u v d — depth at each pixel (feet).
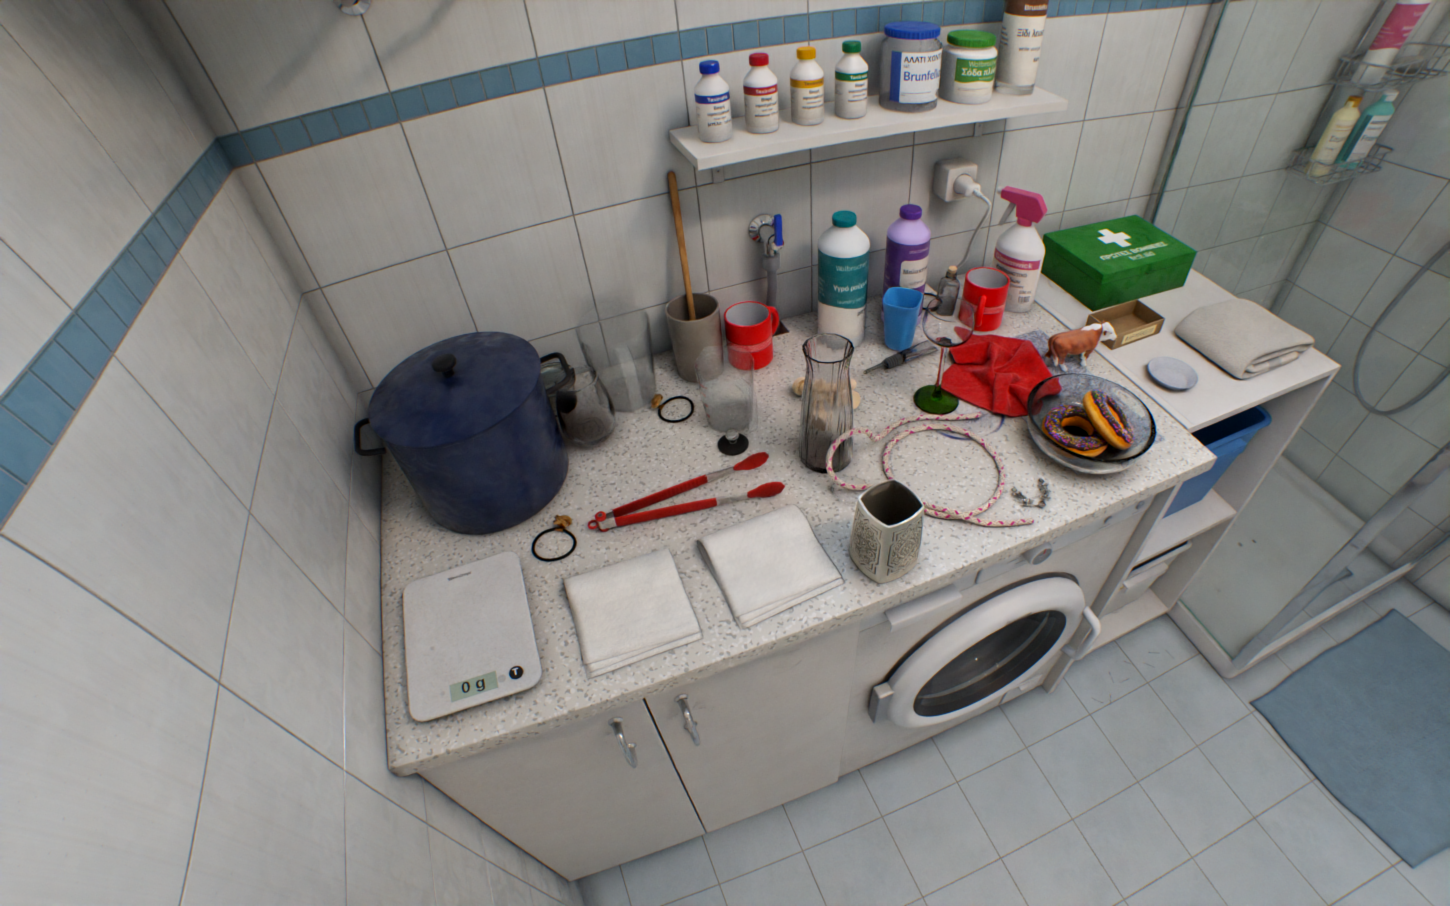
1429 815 4.345
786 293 4.101
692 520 3.141
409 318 3.324
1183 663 5.413
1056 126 3.905
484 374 2.906
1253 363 3.522
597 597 2.810
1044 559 3.365
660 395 3.660
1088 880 4.325
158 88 2.085
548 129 2.954
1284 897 4.093
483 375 2.901
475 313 3.451
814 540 2.978
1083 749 5.005
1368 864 4.180
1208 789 4.655
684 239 3.504
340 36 2.380
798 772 4.241
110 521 1.359
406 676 2.645
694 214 3.528
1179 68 3.895
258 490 2.097
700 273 3.793
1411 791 4.465
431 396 2.826
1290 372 3.598
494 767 2.793
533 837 3.518
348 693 2.282
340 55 2.424
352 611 2.570
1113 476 3.141
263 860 1.481
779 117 3.189
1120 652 5.558
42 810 1.015
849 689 3.545
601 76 2.873
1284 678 5.197
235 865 1.384
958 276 4.468
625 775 3.314
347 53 2.429
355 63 2.464
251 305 2.411
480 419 2.747
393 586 2.974
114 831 1.122
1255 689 5.163
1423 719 4.818
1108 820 4.599
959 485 3.175
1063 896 4.273
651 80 2.965
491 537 3.146
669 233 3.553
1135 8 3.499
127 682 1.265
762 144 2.930
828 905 4.398
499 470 2.915
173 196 2.004
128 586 1.354
